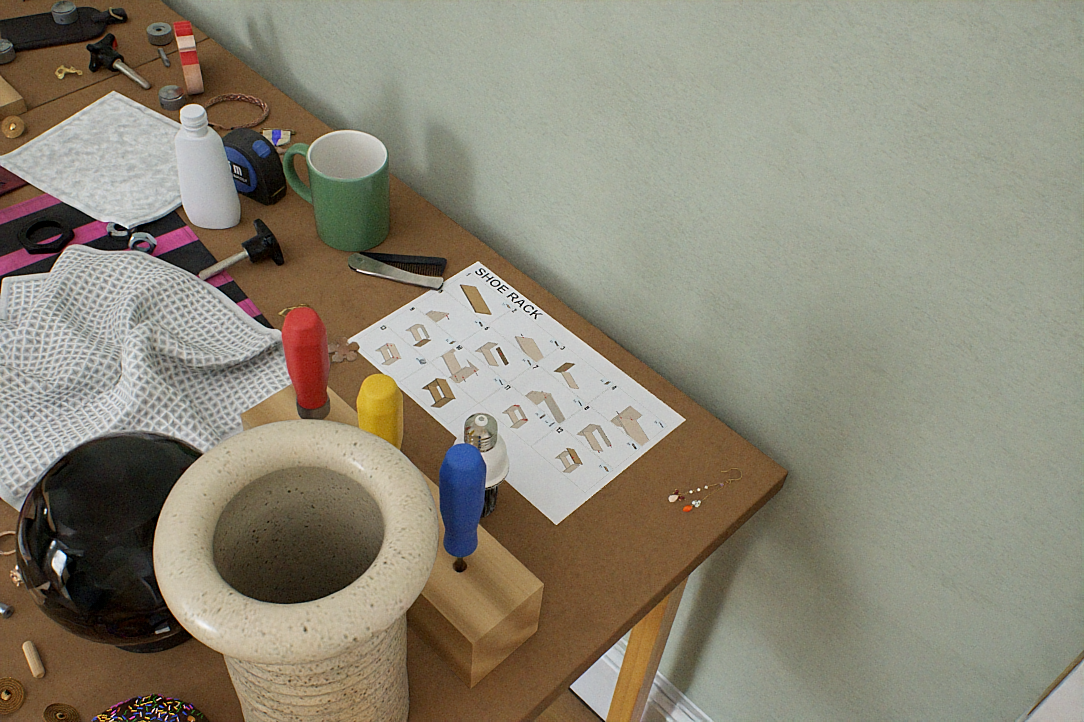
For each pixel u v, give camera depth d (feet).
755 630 3.896
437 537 1.994
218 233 3.628
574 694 5.211
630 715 4.237
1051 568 2.740
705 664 4.290
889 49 2.327
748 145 2.750
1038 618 2.861
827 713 3.833
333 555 2.349
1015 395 2.550
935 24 2.221
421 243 3.669
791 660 3.826
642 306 3.403
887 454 2.956
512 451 3.109
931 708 3.388
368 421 2.428
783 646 3.817
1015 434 2.608
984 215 2.365
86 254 3.457
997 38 2.141
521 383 3.283
